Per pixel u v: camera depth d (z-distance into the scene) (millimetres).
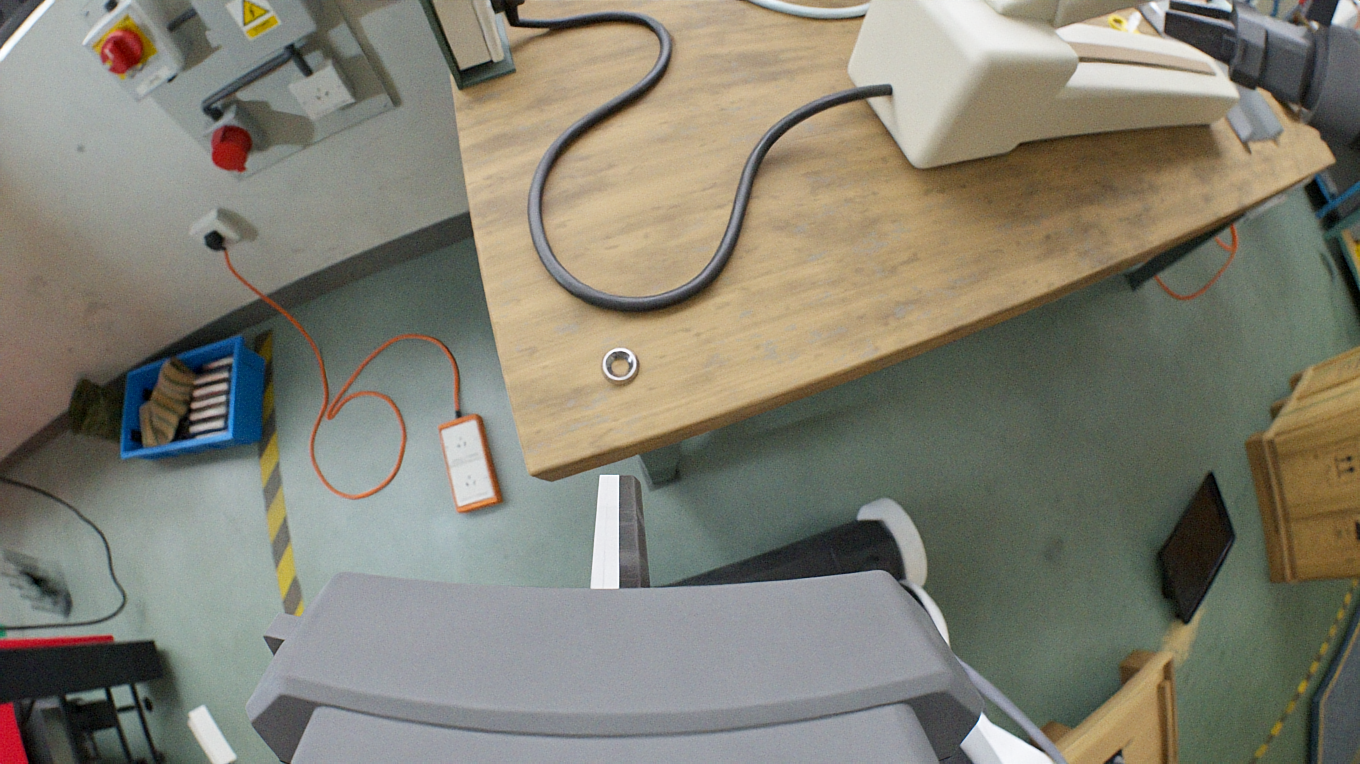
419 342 1130
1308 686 626
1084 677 844
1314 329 1134
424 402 1085
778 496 1018
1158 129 321
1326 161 377
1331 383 720
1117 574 920
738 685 54
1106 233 277
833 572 791
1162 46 277
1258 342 1113
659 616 65
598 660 57
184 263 830
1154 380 1078
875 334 254
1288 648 720
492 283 264
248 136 616
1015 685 859
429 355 1119
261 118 639
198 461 1033
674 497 1020
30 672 365
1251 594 832
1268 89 146
